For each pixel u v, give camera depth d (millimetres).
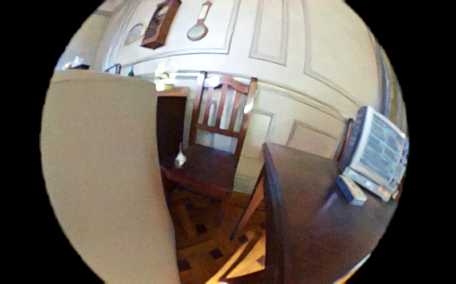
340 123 677
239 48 704
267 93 787
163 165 589
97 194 58
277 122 842
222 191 526
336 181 188
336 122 690
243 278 126
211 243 562
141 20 650
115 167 106
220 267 397
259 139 921
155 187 310
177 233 575
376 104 393
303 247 63
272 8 456
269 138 884
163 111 655
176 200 853
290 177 195
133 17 609
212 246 540
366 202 90
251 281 95
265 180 352
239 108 860
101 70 1080
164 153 777
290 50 610
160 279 102
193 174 582
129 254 67
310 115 751
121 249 58
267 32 594
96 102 59
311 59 578
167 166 591
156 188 321
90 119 55
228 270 379
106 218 60
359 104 525
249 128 911
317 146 811
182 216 722
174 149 910
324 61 544
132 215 129
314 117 745
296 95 720
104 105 74
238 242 591
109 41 814
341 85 561
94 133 63
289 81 711
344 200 121
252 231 687
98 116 67
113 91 86
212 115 942
